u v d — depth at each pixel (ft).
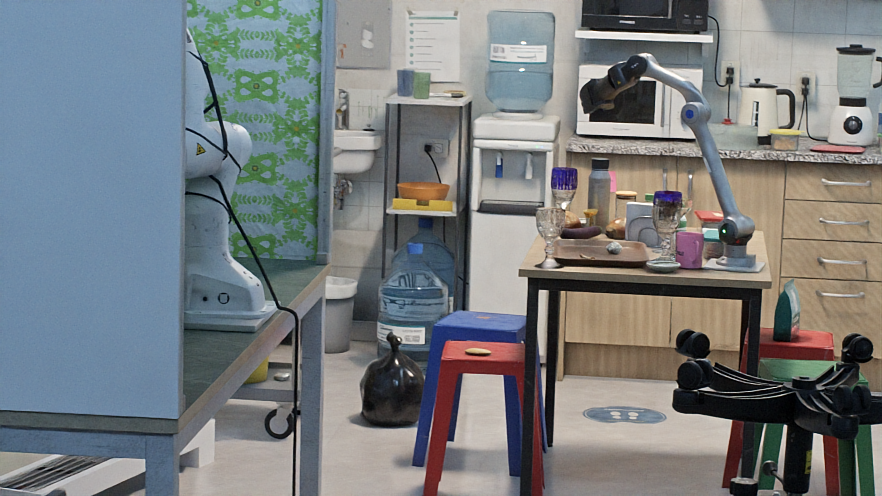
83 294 11.512
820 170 25.489
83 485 19.553
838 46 27.090
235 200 17.021
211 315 14.219
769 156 25.409
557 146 27.274
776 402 13.191
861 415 13.237
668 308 25.962
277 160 16.938
